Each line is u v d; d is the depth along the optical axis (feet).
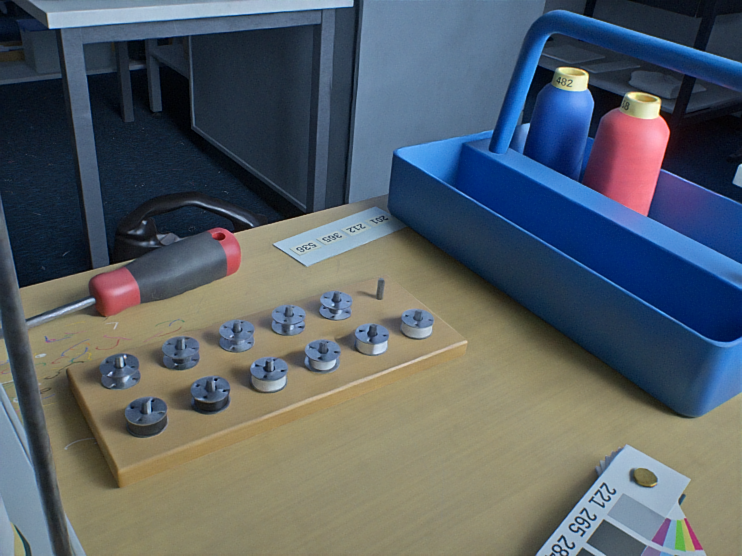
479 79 7.297
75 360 1.380
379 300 1.568
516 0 7.096
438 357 1.439
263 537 1.077
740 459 1.300
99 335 1.450
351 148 6.718
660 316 1.351
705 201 1.884
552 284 1.554
